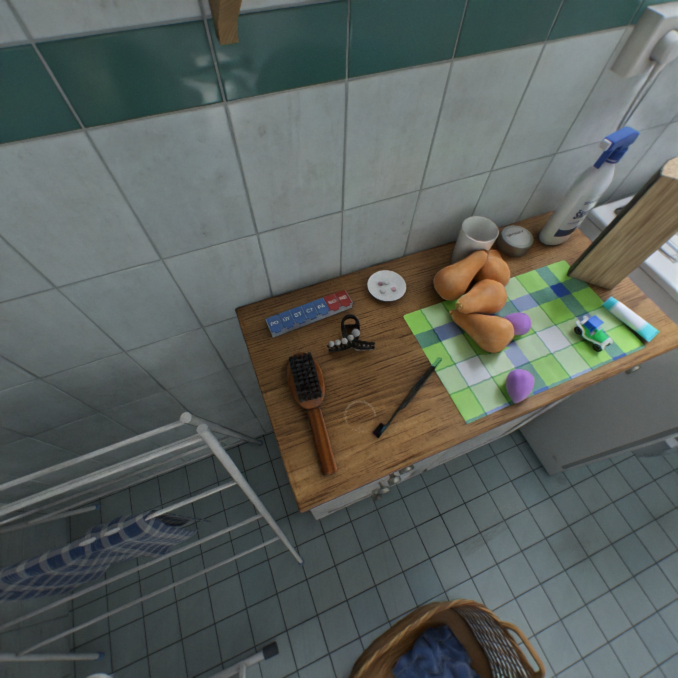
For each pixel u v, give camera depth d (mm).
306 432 598
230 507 1308
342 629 1137
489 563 1232
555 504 1329
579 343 690
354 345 662
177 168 456
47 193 422
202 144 444
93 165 417
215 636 1124
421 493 1340
